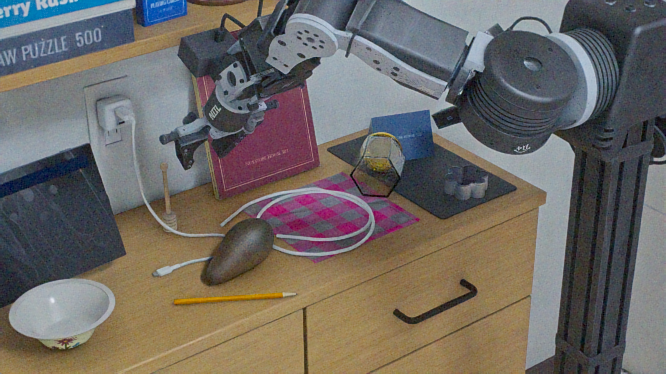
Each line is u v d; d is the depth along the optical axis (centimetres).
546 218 244.5
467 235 172.6
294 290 157.3
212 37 147.4
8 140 161.7
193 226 172.4
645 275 254.2
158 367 145.6
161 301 155.3
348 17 122.4
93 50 141.9
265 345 156.3
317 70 190.9
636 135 131.8
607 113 124.9
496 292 183.1
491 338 187.0
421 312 173.7
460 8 205.3
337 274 160.6
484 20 210.2
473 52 119.5
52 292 150.0
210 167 177.8
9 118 160.5
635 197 137.4
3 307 154.5
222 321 151.2
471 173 183.0
